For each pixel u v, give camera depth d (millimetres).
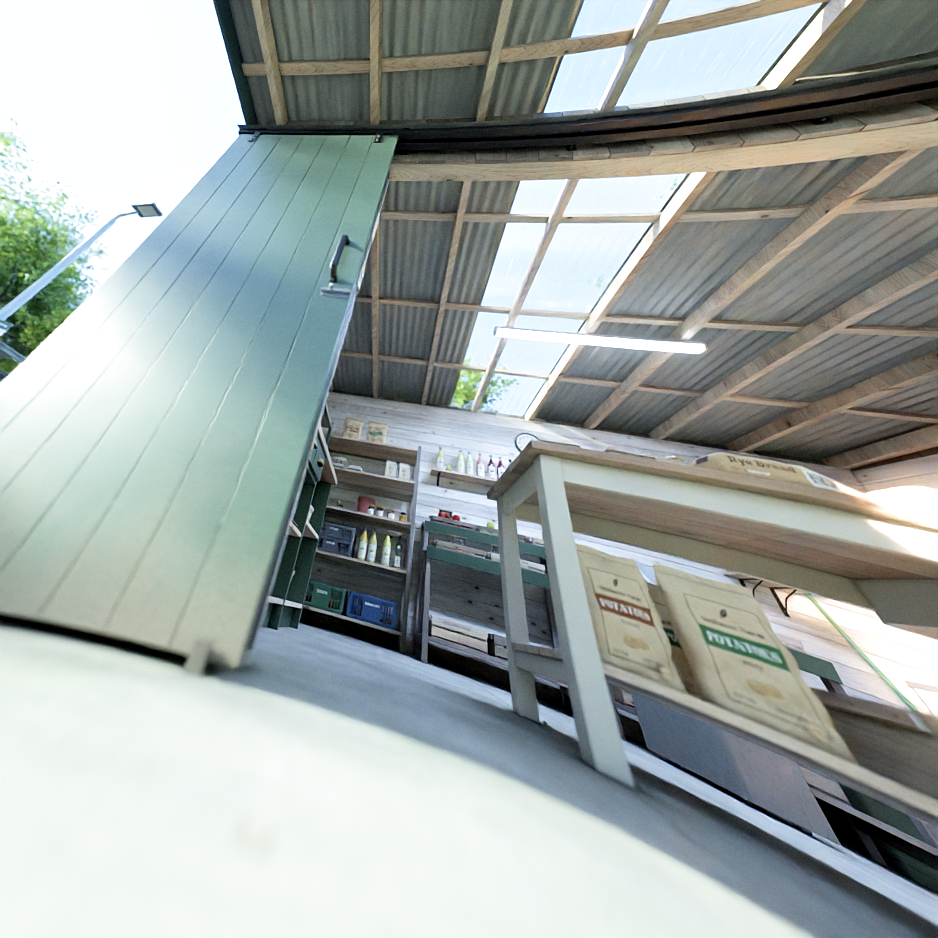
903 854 2240
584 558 1277
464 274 2949
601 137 1691
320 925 217
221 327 1066
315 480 2066
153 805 266
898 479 3350
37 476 820
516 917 284
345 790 351
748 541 1550
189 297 1164
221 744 369
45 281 4497
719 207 2280
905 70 1516
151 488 777
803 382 3145
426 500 3625
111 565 693
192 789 290
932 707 2726
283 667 818
